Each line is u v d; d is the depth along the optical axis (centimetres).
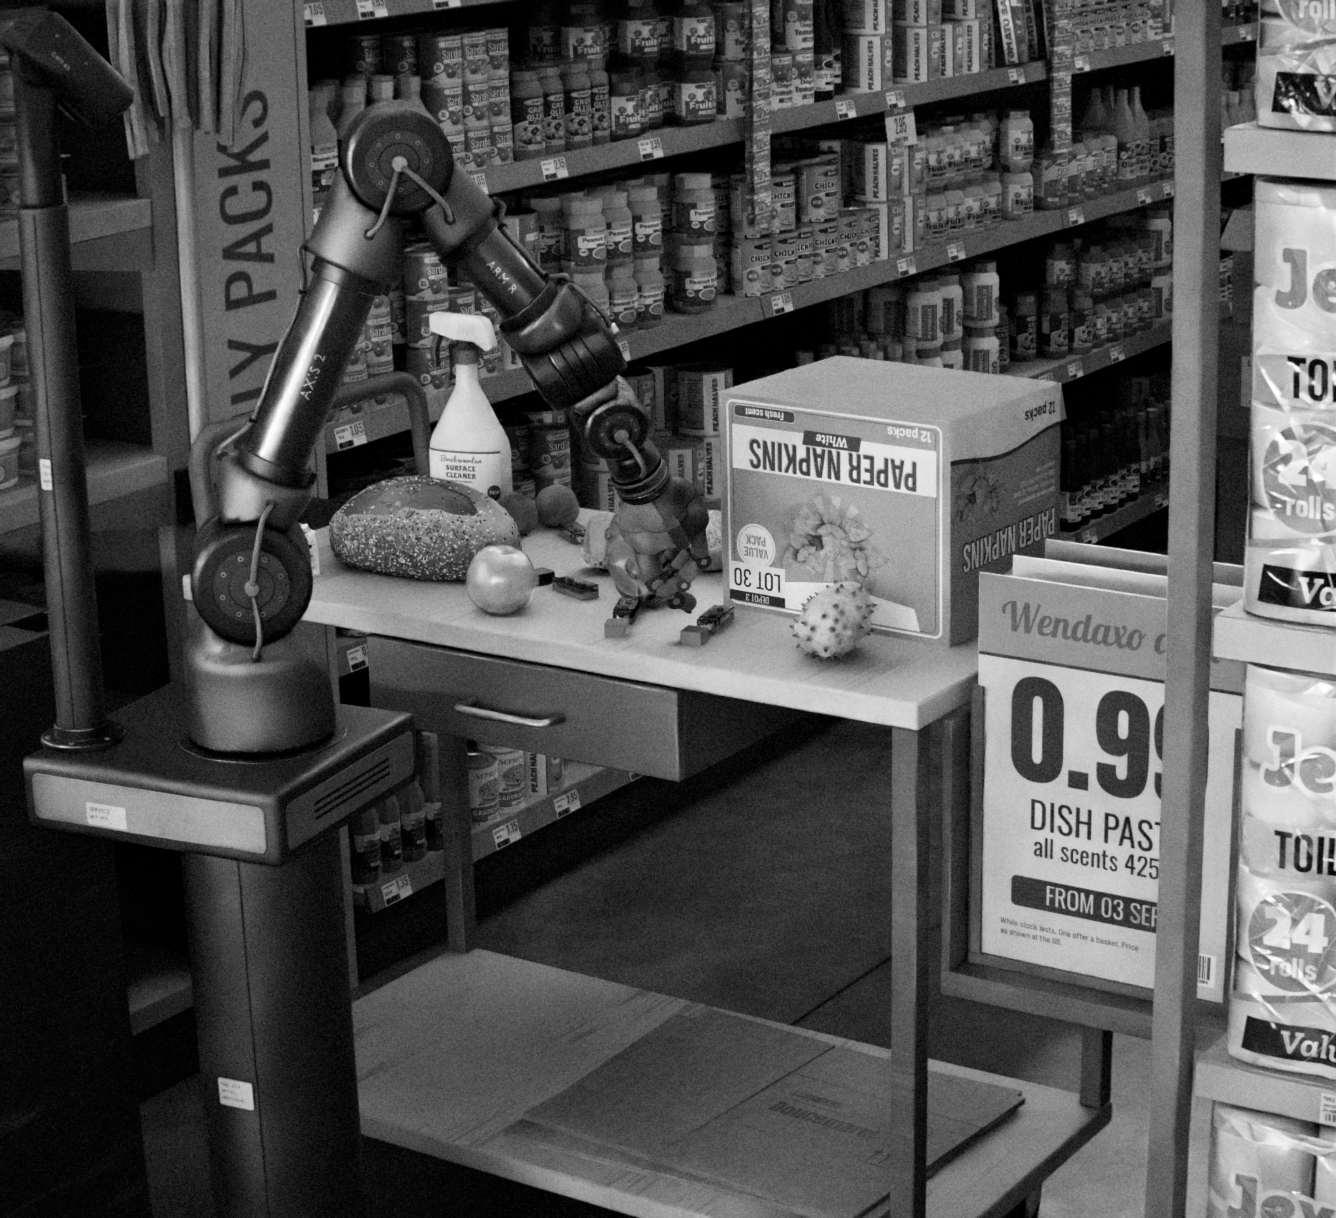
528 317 291.4
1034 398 315.8
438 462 362.3
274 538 291.0
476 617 324.7
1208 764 284.5
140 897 416.1
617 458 300.2
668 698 308.1
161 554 389.6
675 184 497.6
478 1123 348.5
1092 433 635.3
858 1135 339.6
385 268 286.8
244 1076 303.5
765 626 318.7
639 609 324.3
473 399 359.3
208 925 299.9
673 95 503.4
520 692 319.3
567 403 295.6
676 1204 327.3
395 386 372.1
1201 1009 291.3
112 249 370.0
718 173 522.6
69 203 374.2
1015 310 622.2
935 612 309.1
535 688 318.0
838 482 312.5
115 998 340.2
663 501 305.4
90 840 333.0
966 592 310.0
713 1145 338.2
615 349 293.0
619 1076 357.0
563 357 292.6
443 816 394.7
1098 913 296.0
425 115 283.1
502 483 361.2
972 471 307.2
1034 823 297.6
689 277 499.6
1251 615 259.2
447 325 358.1
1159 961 268.3
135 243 373.4
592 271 472.6
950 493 304.4
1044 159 609.1
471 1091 357.2
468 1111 351.8
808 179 528.8
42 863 326.8
